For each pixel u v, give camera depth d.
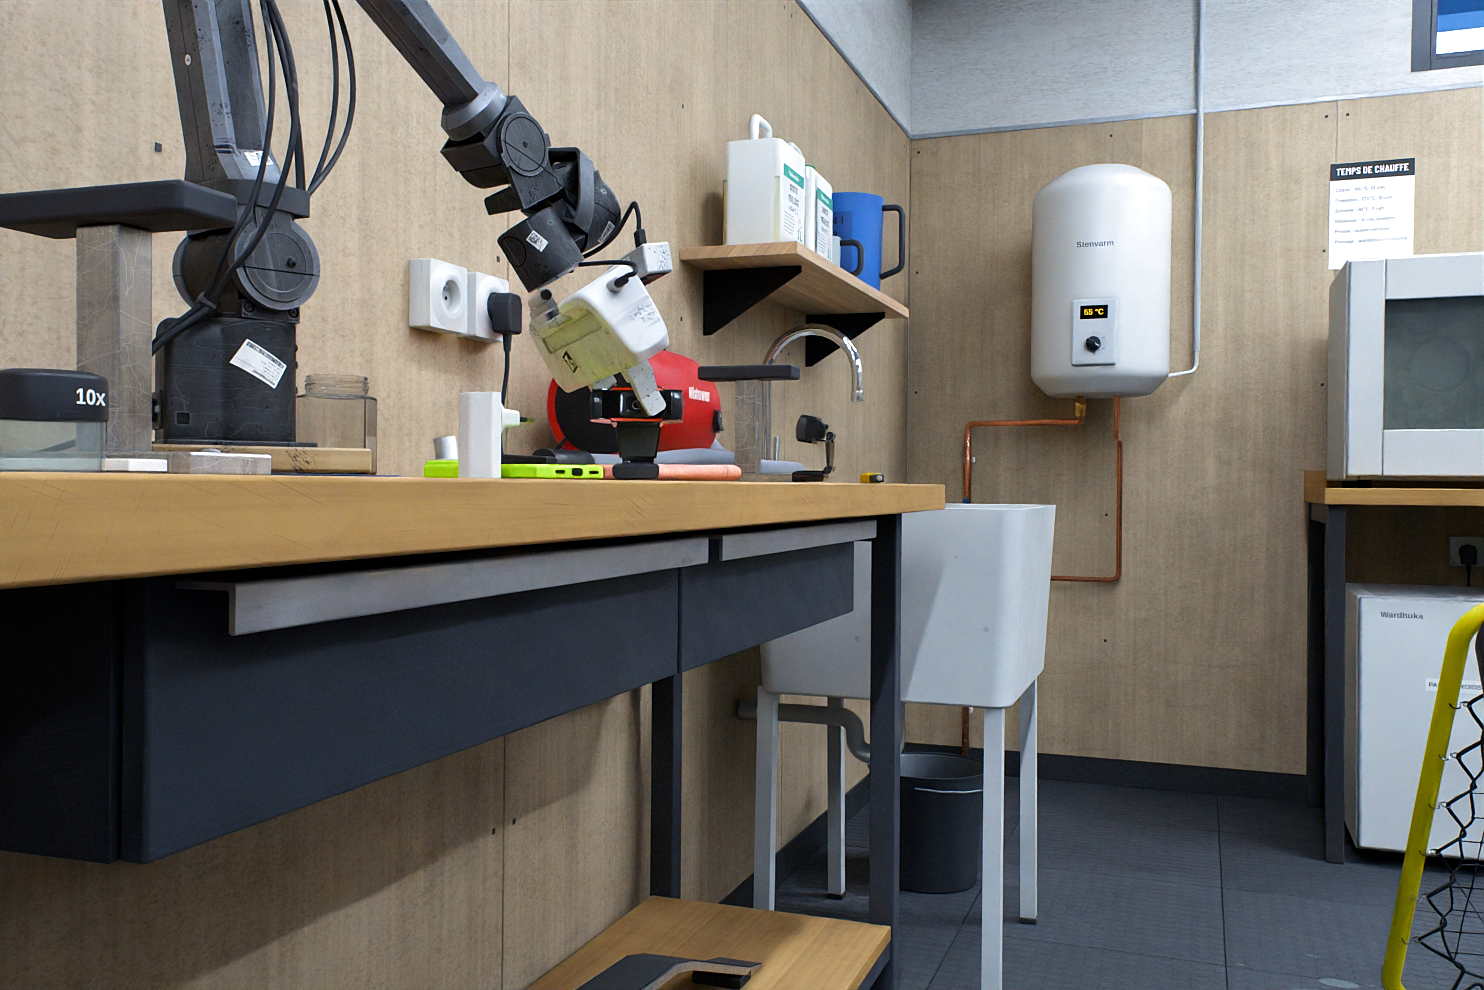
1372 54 3.621
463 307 1.558
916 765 3.051
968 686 2.179
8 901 1.016
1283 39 3.699
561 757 1.880
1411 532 3.588
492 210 1.060
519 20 1.747
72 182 1.064
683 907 2.049
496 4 1.691
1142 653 3.831
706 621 1.214
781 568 1.430
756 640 1.351
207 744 0.606
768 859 2.309
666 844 2.102
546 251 1.056
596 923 1.996
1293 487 3.690
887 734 1.975
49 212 0.690
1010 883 2.899
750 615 1.332
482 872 1.677
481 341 1.656
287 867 1.320
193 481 0.515
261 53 1.273
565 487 0.813
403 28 0.966
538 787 1.815
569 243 1.069
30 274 1.027
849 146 3.372
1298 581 3.686
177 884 1.180
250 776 0.633
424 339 1.539
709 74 2.416
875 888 1.982
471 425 0.973
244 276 0.834
